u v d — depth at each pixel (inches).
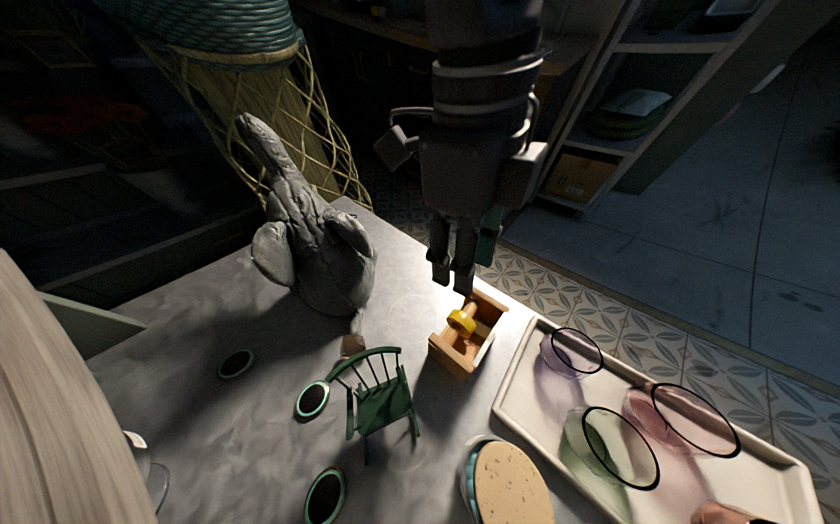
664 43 43.04
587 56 47.33
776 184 72.64
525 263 57.01
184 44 24.38
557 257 58.19
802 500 12.11
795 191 70.64
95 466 8.07
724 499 12.24
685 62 55.91
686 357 44.62
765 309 50.57
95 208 50.01
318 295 14.35
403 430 13.16
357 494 11.91
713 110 57.53
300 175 14.56
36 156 45.71
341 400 14.02
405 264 20.28
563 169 62.19
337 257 14.07
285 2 26.72
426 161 6.24
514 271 55.48
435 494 11.87
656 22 46.97
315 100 84.98
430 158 6.11
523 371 14.70
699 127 59.66
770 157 80.09
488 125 5.38
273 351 15.80
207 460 12.91
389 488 11.98
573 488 12.19
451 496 11.84
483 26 4.43
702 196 70.92
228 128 30.04
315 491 11.76
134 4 23.13
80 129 38.19
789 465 12.81
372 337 16.21
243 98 33.65
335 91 75.86
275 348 15.92
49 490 7.87
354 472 12.31
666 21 46.40
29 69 47.18
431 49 48.77
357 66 64.48
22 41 40.38
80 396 9.32
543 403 13.76
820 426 40.20
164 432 13.68
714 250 59.27
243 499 12.06
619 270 55.78
